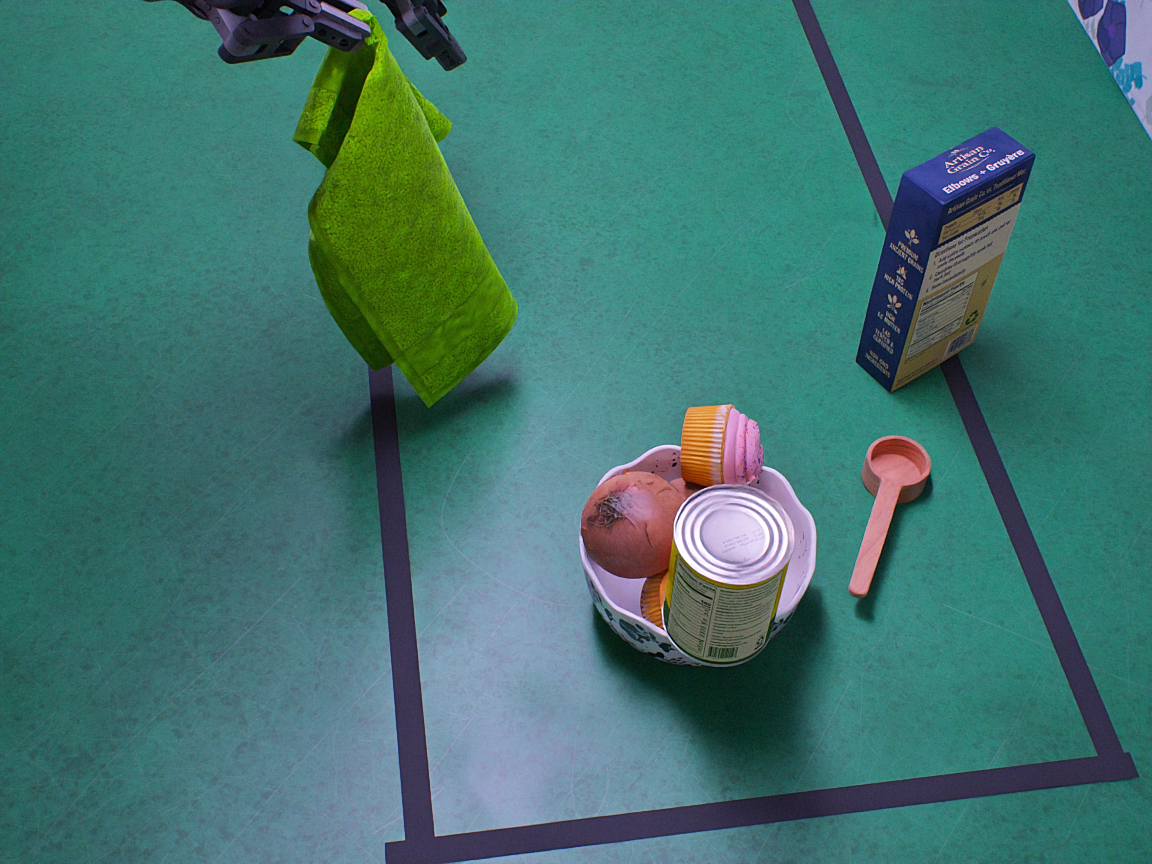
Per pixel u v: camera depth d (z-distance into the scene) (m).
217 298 1.238
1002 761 1.002
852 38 1.539
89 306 1.223
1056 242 1.351
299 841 0.934
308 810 0.948
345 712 0.995
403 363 1.081
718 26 1.538
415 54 1.474
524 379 1.201
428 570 1.074
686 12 1.551
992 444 1.187
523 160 1.379
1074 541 1.128
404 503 1.112
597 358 1.221
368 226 0.972
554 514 1.114
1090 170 1.422
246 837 0.934
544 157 1.384
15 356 1.183
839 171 1.397
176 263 1.262
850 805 0.974
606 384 1.203
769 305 1.274
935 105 1.473
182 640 1.023
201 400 1.165
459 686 1.014
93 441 1.132
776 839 0.955
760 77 1.485
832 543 1.113
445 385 1.126
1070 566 1.113
